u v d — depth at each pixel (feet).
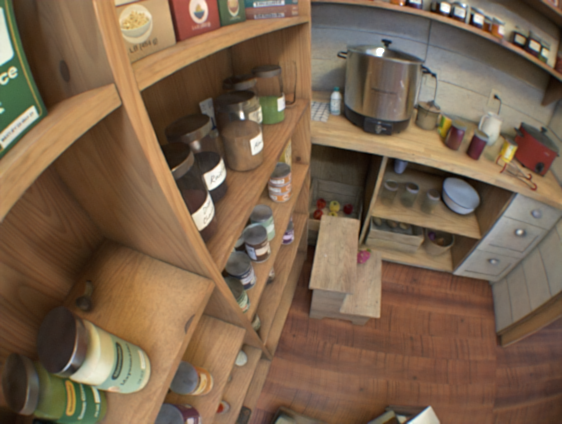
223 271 2.307
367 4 2.165
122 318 1.023
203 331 1.909
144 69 0.501
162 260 1.253
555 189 2.220
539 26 1.334
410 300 4.422
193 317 1.041
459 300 4.215
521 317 2.824
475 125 3.431
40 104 0.378
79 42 0.345
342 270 3.271
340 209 5.688
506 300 3.507
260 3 1.507
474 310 3.982
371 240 4.825
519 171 2.515
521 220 2.722
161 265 1.238
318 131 3.146
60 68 0.414
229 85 1.627
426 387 3.185
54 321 0.517
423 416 1.877
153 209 0.828
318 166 5.607
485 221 3.361
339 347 3.985
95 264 1.249
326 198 5.832
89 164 0.752
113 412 0.686
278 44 2.159
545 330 3.028
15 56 0.234
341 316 4.040
